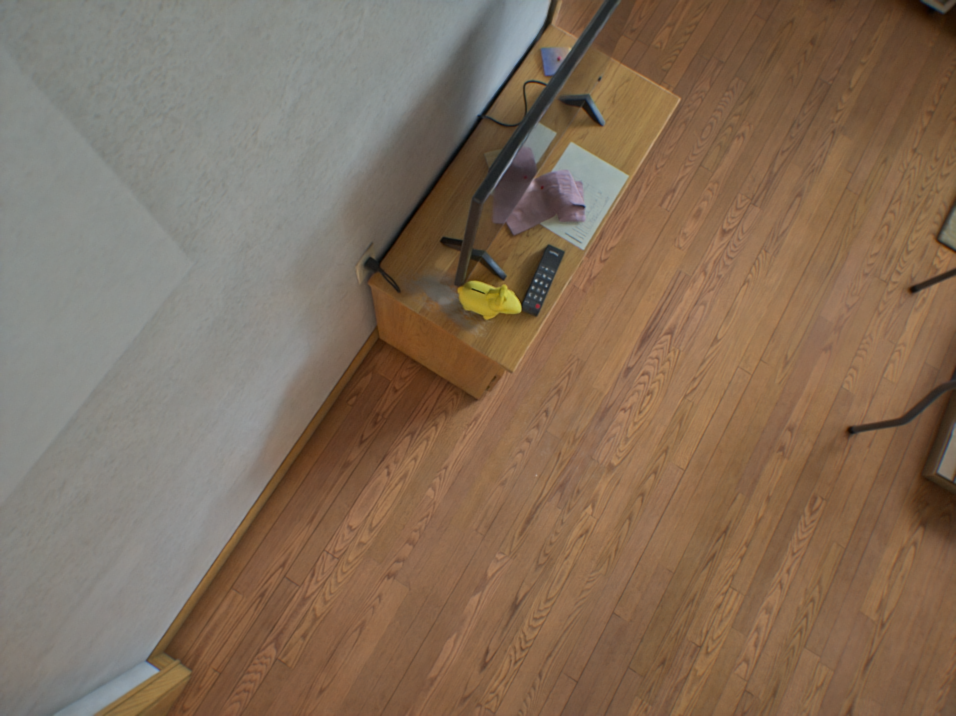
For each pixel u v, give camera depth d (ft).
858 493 6.828
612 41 4.751
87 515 2.985
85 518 2.983
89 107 1.658
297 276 3.710
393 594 6.213
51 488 2.556
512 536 6.433
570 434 6.729
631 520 6.567
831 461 6.888
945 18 8.463
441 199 5.241
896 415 7.074
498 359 4.957
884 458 6.944
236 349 3.494
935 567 6.705
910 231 7.647
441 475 6.520
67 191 1.752
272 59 2.274
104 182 1.861
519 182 4.465
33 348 1.988
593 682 6.169
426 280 5.061
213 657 5.956
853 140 7.890
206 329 3.018
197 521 4.675
